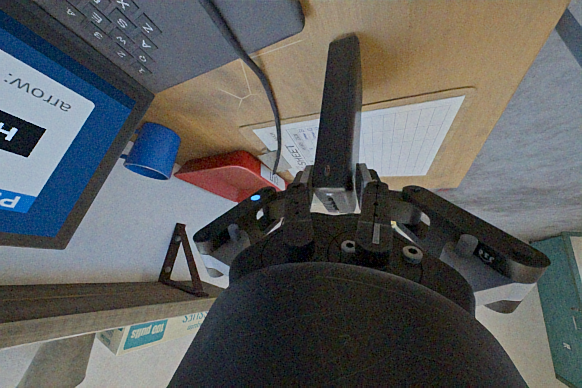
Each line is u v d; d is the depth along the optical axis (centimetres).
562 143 123.8
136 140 36.3
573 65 82.2
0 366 31.8
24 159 19.5
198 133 38.7
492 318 350.2
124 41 19.9
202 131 37.7
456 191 212.3
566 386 292.1
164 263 53.3
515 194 197.7
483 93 21.3
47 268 36.2
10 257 32.8
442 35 16.9
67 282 38.3
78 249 39.7
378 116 26.3
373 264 6.4
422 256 6.8
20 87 18.2
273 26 16.5
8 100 17.9
